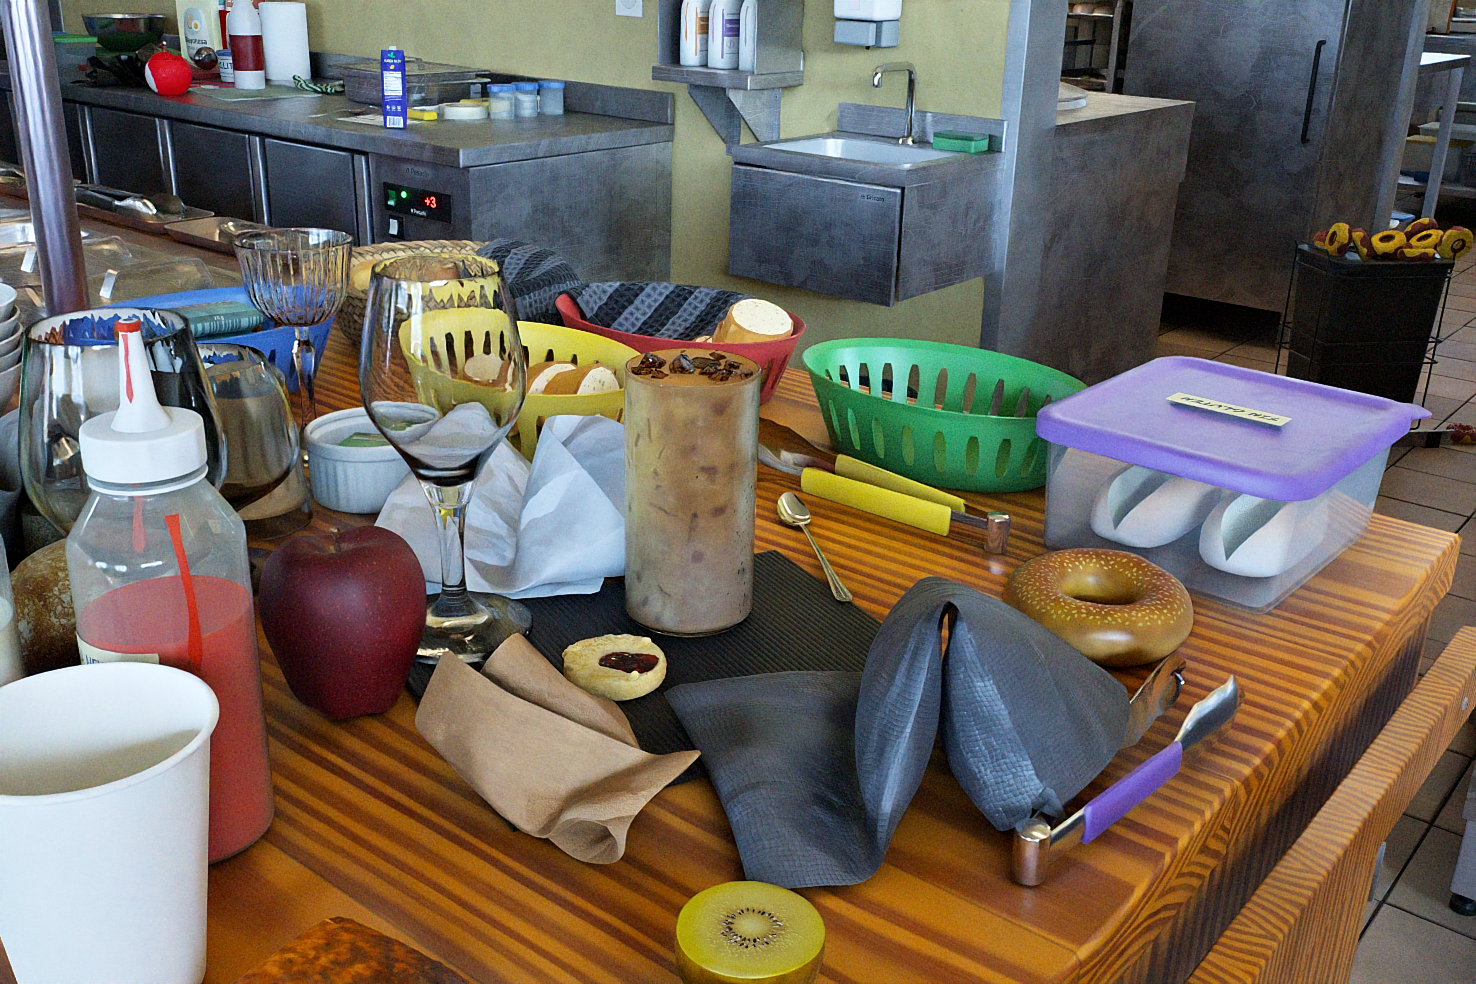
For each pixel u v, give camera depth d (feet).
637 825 2.023
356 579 2.133
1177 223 16.025
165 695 1.698
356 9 12.841
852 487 3.107
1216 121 15.448
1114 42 16.325
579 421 2.977
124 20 13.865
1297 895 2.133
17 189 6.267
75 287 4.202
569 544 2.662
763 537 3.004
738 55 9.919
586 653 2.391
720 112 10.320
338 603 2.127
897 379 3.714
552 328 3.744
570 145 10.029
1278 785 2.378
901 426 3.245
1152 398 3.039
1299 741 2.417
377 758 2.167
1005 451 3.526
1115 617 2.458
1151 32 15.635
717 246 10.908
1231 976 1.961
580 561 2.661
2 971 1.708
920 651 1.935
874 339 3.715
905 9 9.351
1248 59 15.064
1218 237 15.773
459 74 11.240
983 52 9.082
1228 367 3.245
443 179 9.586
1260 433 2.839
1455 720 2.808
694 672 2.421
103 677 1.697
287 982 1.514
